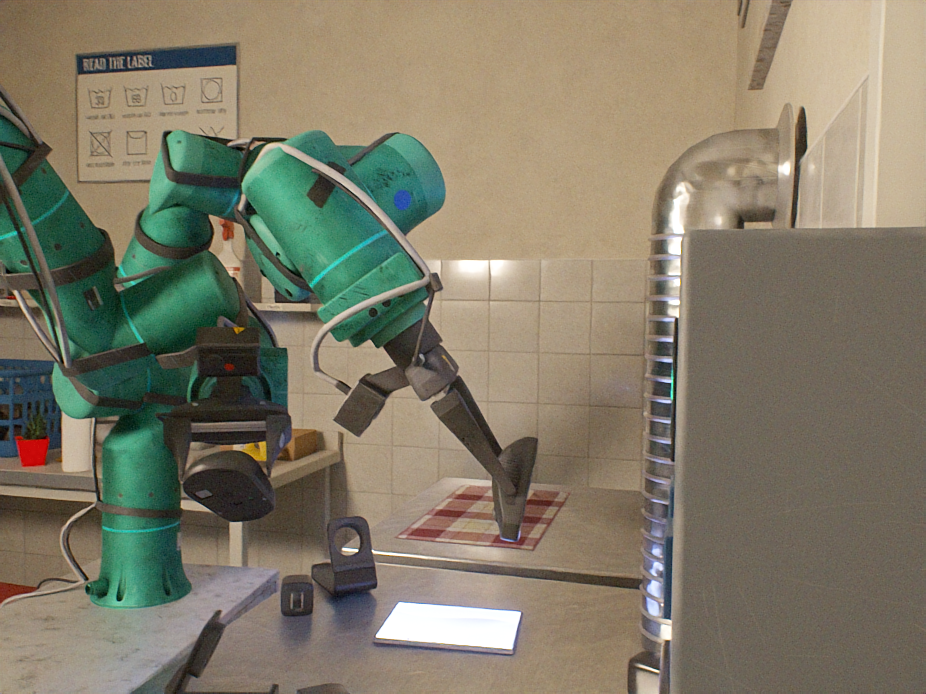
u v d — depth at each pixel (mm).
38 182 907
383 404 823
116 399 1329
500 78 2541
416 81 2610
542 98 2510
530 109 2521
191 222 1216
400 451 2664
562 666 916
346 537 2724
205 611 1360
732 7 2363
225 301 1029
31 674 1126
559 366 2521
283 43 2721
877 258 270
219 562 2848
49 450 2617
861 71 591
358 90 2661
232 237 2636
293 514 2770
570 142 2494
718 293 283
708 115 2390
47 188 917
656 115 2427
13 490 2352
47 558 3029
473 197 2577
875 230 271
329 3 2675
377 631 989
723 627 287
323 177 772
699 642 289
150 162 2859
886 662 274
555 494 1761
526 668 910
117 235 2910
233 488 808
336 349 2707
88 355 1016
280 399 1014
